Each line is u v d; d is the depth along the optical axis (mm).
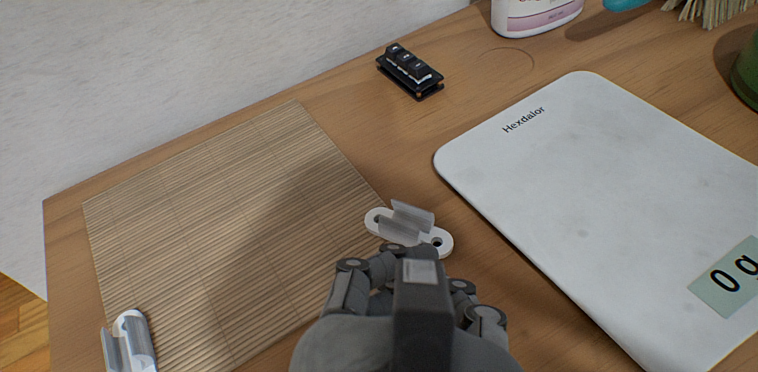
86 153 442
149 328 322
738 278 267
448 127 409
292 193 383
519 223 314
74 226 400
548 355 274
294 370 139
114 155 457
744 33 431
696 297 264
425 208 356
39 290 513
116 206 403
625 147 342
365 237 343
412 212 328
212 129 457
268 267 339
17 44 358
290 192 384
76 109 411
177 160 430
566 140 355
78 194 425
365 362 125
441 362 110
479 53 471
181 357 304
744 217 292
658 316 261
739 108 373
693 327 254
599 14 483
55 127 412
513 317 292
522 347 280
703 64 413
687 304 263
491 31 492
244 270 341
